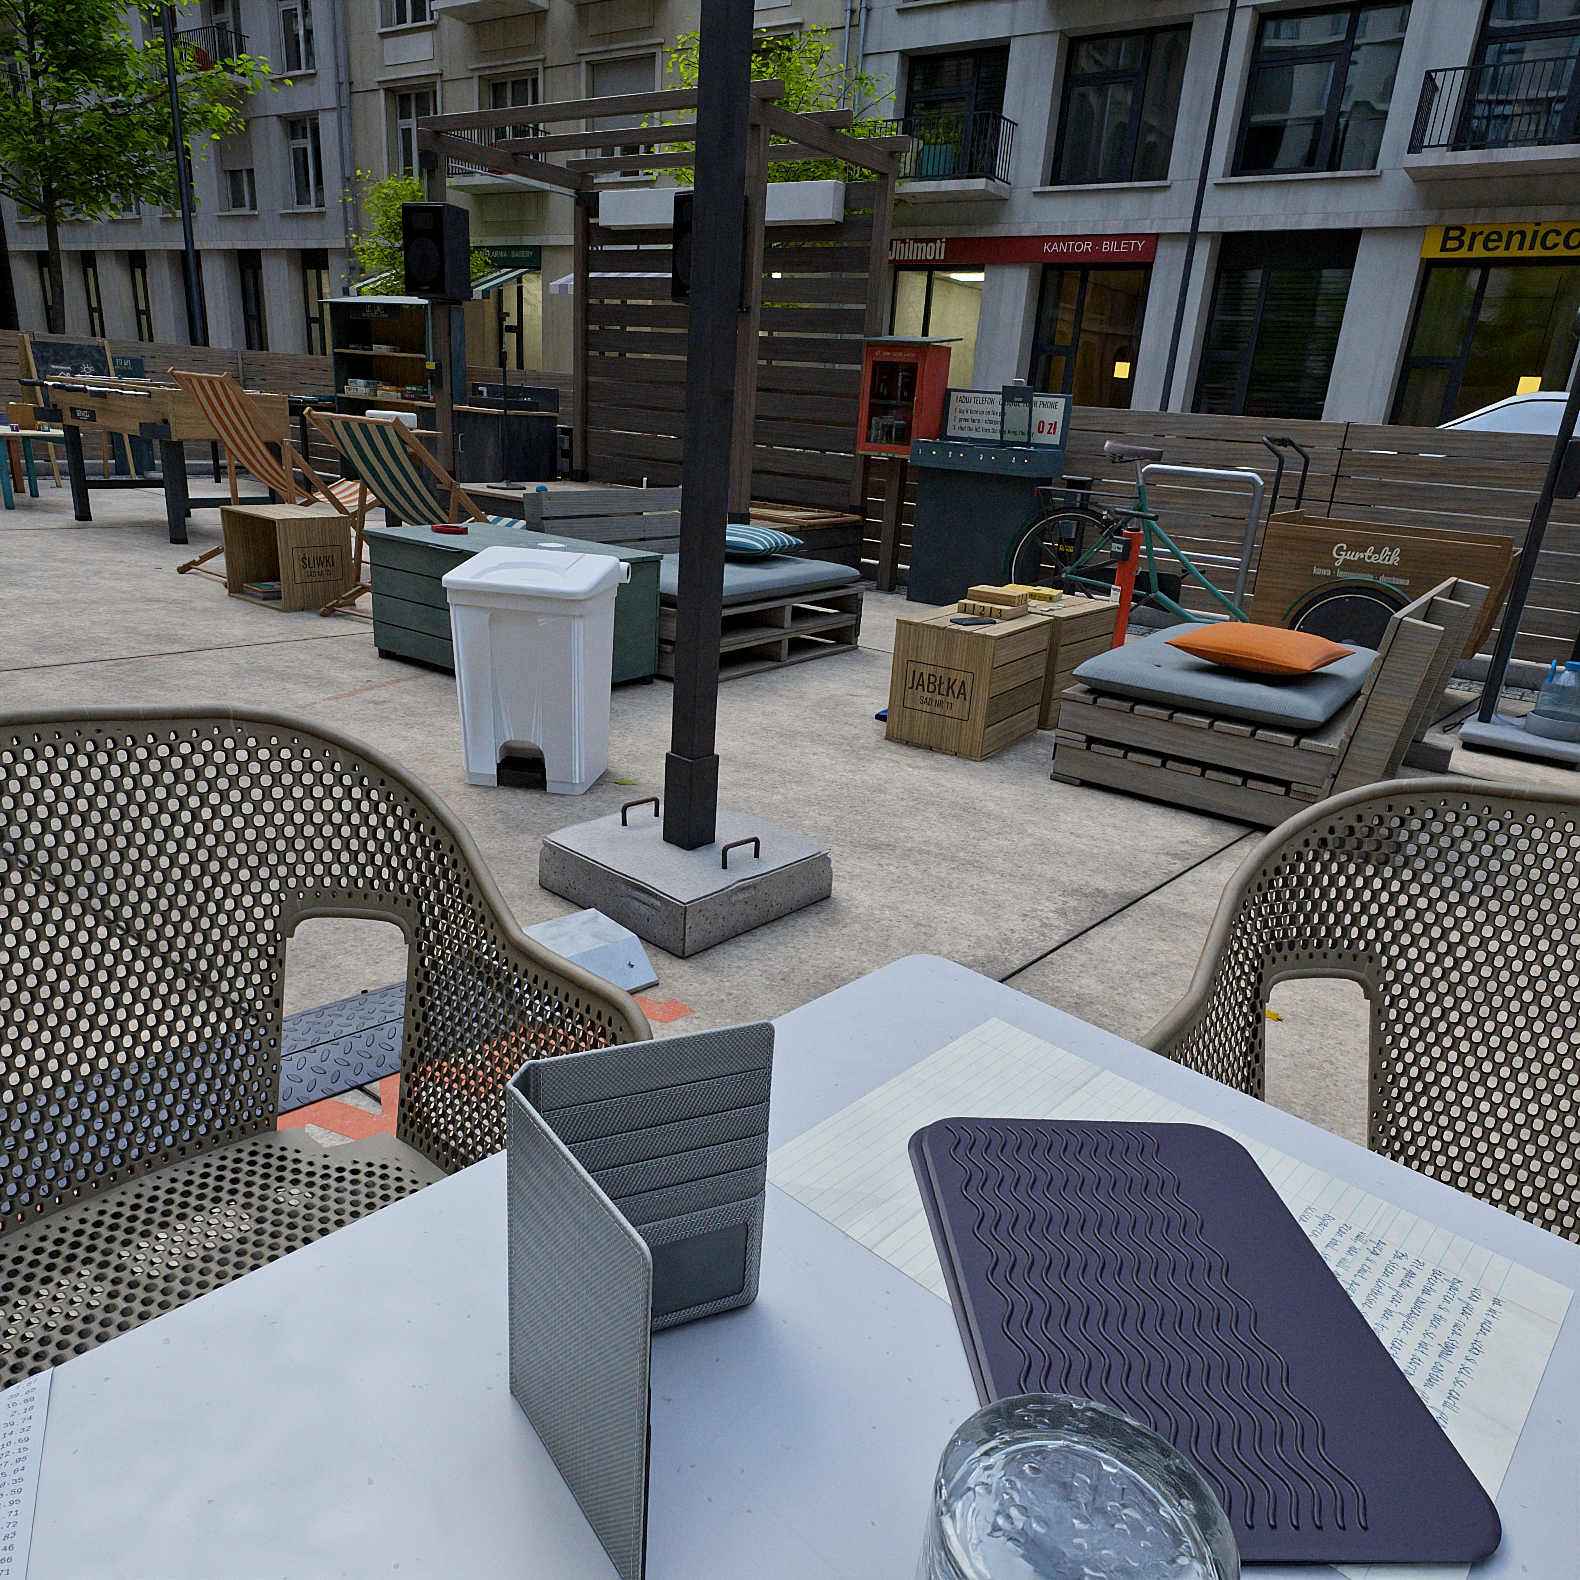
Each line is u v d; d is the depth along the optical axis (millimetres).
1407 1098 1991
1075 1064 640
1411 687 2950
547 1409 381
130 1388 402
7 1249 846
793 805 3202
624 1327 320
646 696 4226
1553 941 966
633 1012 838
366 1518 362
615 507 4960
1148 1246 496
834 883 2703
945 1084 612
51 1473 370
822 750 3725
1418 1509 385
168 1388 402
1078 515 5642
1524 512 5294
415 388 8847
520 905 2475
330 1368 414
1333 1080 2029
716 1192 426
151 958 932
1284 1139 587
